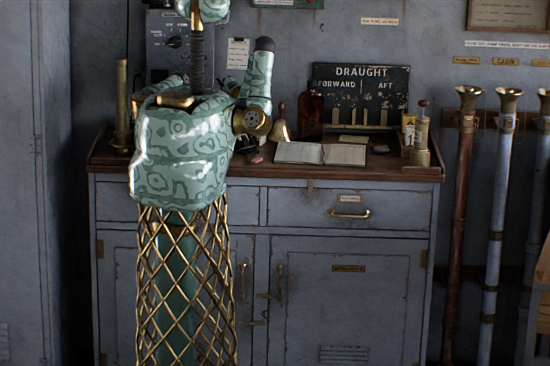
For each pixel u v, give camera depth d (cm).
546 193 437.9
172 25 406.9
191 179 345.8
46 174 385.5
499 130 417.0
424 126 389.9
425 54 421.2
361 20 417.4
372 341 411.9
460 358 461.0
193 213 352.7
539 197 423.8
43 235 392.6
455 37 419.0
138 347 377.6
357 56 421.9
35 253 394.8
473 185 437.3
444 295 452.2
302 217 397.4
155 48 409.7
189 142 344.0
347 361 414.1
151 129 344.8
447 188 437.8
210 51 409.8
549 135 415.8
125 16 418.2
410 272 403.5
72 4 417.0
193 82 360.7
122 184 394.4
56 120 398.8
